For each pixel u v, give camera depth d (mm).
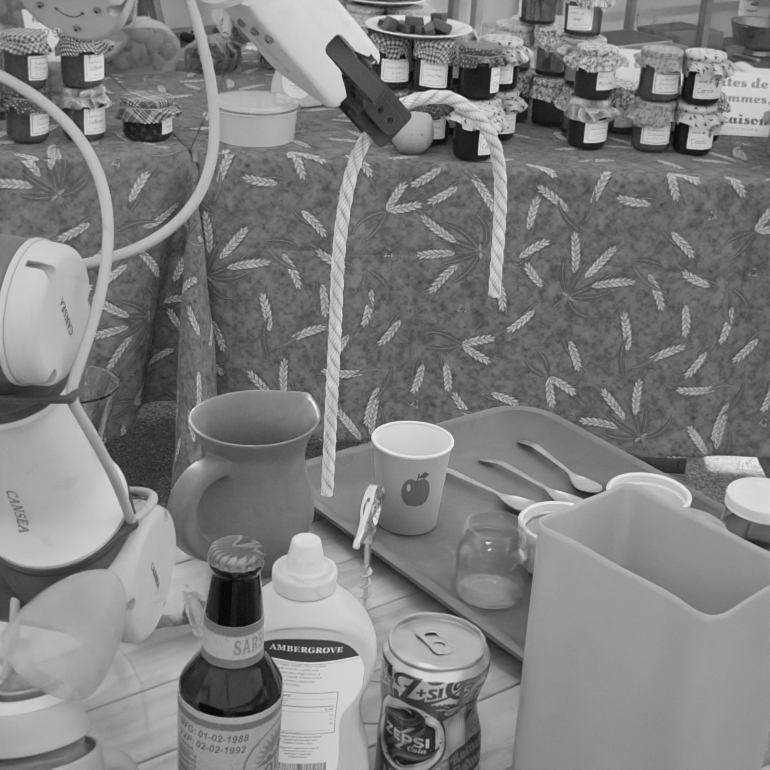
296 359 2579
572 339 2575
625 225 2489
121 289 2481
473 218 2480
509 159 2492
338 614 931
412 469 1285
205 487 1169
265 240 2493
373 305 2535
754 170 2519
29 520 872
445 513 1361
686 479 3140
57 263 750
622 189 2462
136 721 1062
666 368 2575
